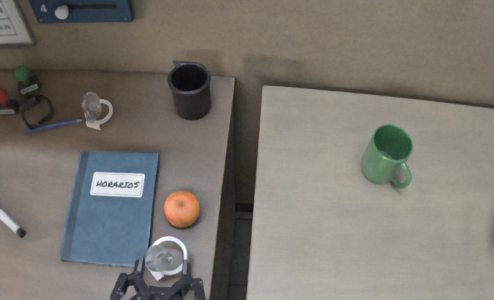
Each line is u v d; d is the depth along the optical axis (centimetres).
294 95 87.1
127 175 74.0
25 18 76.9
